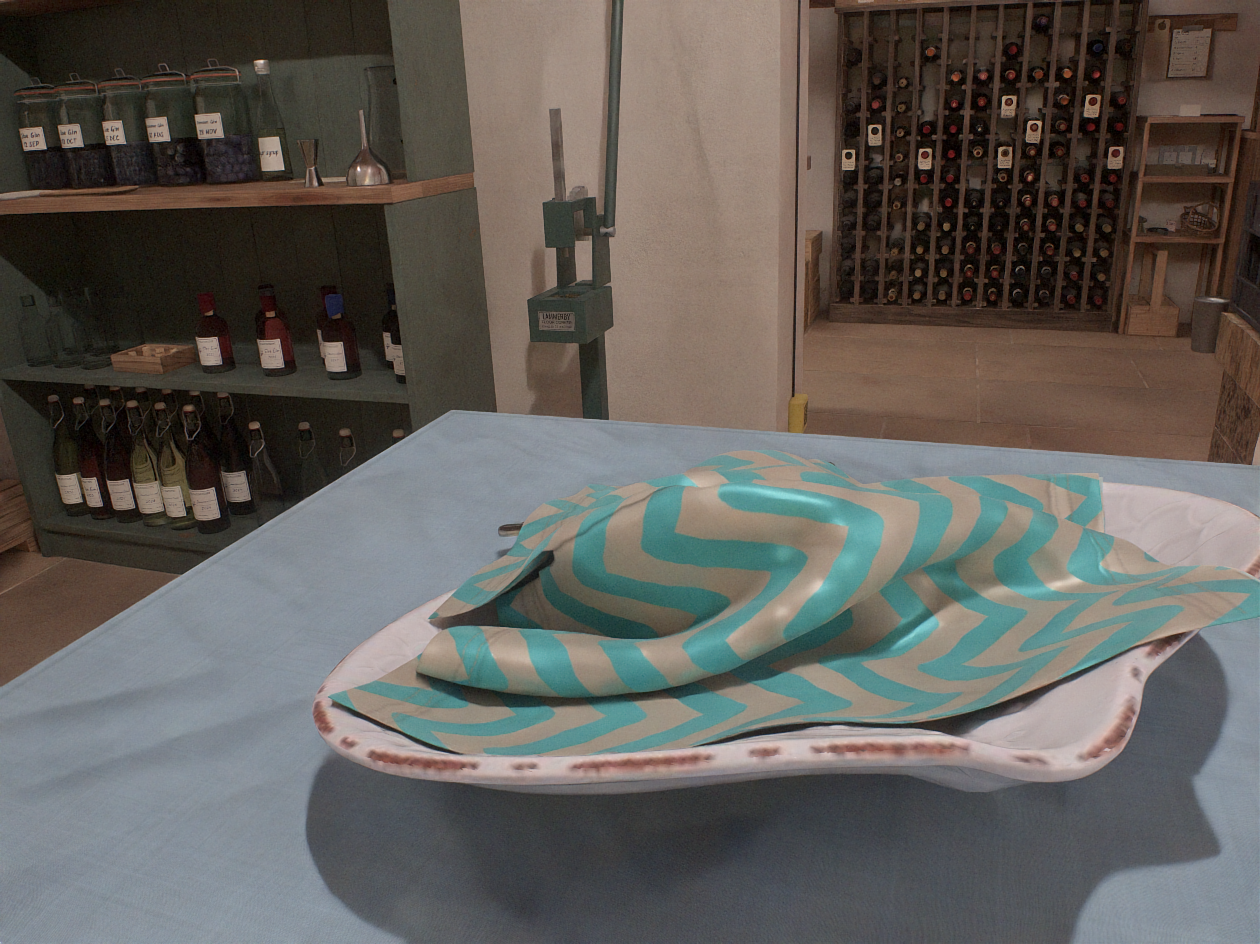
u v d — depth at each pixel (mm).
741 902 275
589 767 232
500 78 1932
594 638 340
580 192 1734
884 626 338
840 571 316
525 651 331
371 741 264
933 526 329
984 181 4272
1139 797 307
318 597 463
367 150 1765
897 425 3109
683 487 337
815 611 313
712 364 2007
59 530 2361
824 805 312
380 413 2294
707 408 2046
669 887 281
